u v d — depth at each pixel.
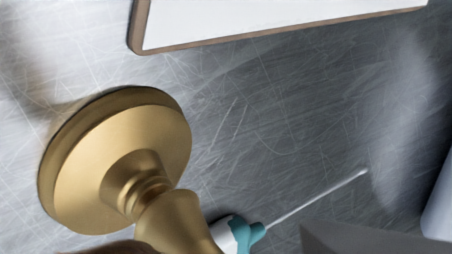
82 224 0.401
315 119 0.507
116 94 0.379
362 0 0.455
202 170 0.463
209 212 0.493
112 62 0.369
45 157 0.375
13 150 0.361
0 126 0.348
